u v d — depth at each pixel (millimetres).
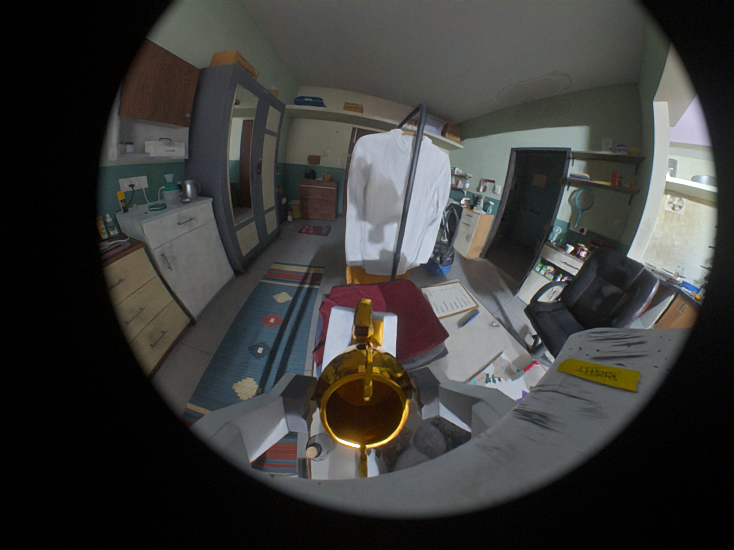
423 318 292
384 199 567
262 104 709
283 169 2056
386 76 1656
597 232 609
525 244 2855
